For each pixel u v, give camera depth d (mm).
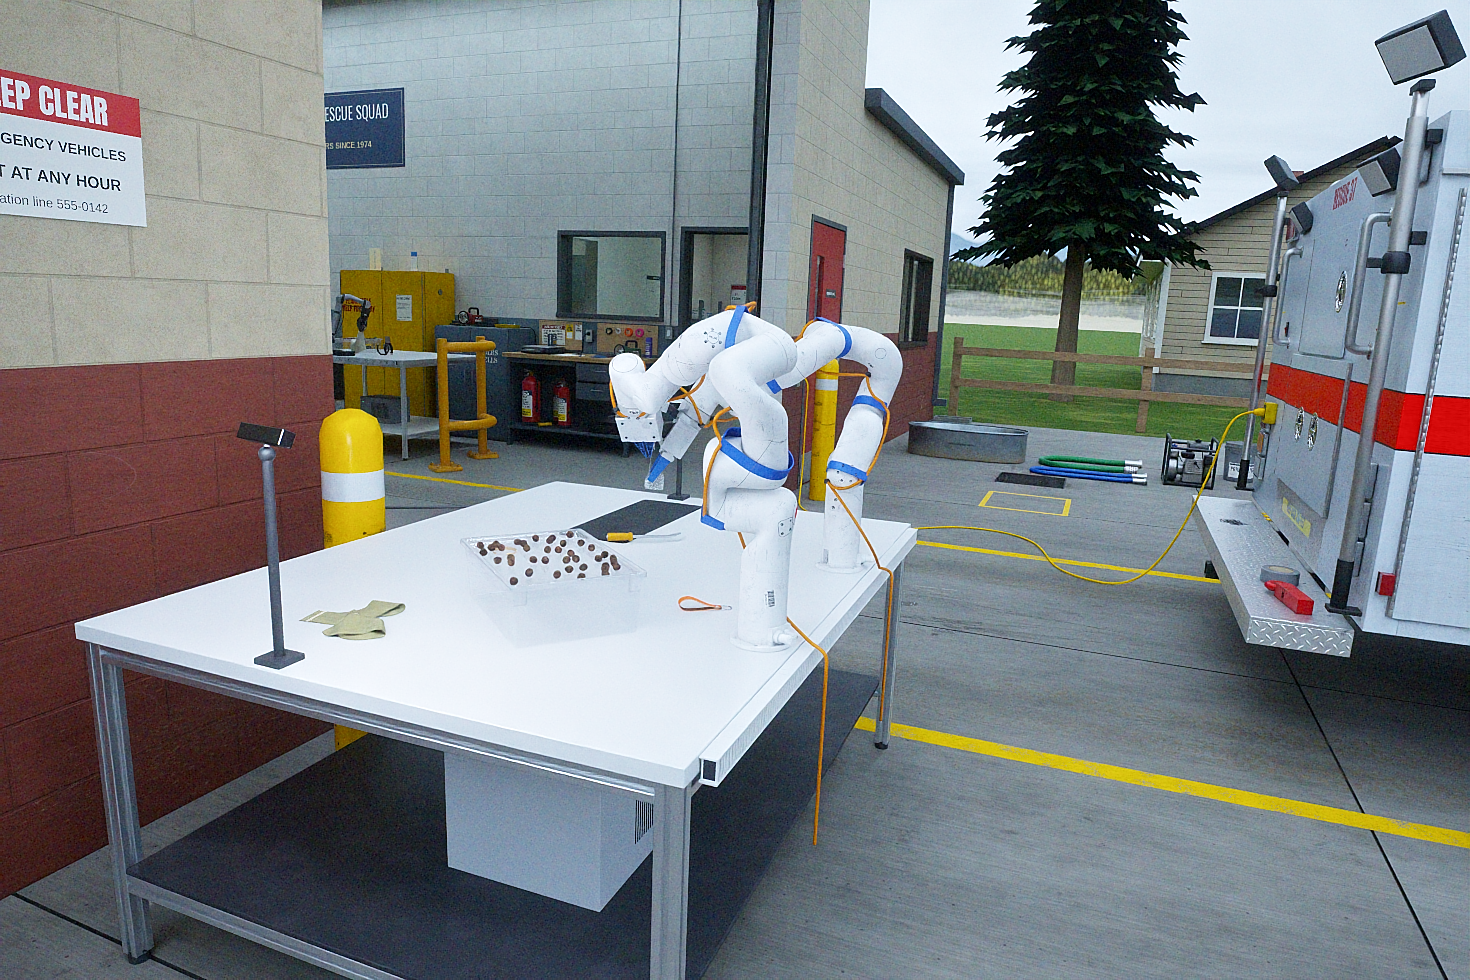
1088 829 2600
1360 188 3338
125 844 1841
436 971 1614
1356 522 2734
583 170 8928
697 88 8370
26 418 2019
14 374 1985
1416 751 3156
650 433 2078
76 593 2168
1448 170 2457
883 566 2428
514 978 1608
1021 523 6535
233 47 2387
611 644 1780
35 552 2068
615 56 8609
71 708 2184
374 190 9883
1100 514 6964
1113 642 4156
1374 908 2267
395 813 2109
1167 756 3063
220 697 2583
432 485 6958
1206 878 2380
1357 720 3401
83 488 2157
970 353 13123
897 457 9329
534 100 8997
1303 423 3815
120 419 2224
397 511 3497
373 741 2446
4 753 2046
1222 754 3091
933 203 11428
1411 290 2636
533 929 1739
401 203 9780
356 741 2441
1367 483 2788
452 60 9261
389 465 7695
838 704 2817
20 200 1950
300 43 2581
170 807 2466
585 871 1792
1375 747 3178
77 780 2214
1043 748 3091
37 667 2098
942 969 2011
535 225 9225
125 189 2164
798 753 2492
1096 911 2231
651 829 1997
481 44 9109
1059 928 2163
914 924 2161
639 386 1891
